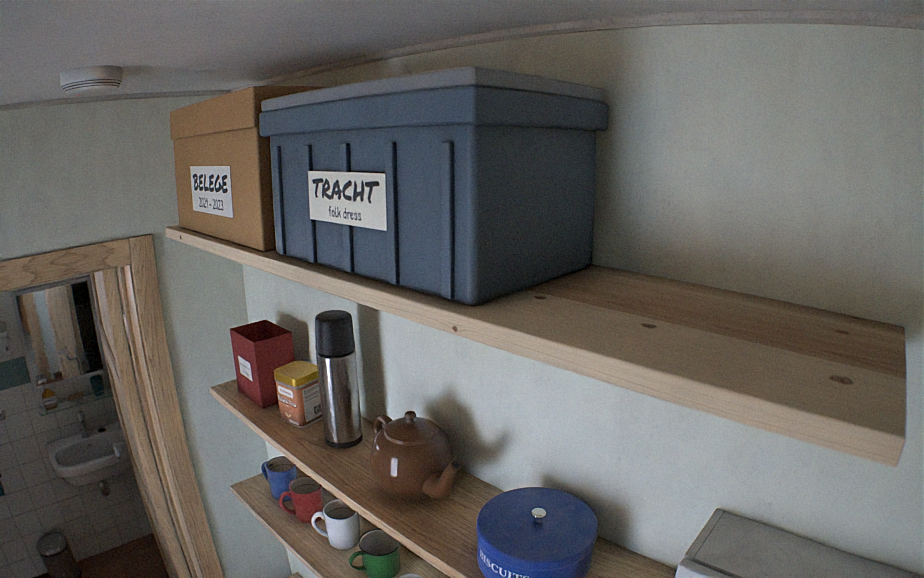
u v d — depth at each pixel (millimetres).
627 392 706
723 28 518
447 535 797
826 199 483
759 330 450
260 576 1664
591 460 768
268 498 1330
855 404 303
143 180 1214
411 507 866
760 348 409
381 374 1090
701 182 581
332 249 668
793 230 516
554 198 590
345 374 1001
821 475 528
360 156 596
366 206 594
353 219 615
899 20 376
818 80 460
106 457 2399
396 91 527
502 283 549
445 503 876
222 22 578
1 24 396
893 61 399
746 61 510
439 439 875
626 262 672
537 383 813
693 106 567
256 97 730
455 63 799
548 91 538
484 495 897
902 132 410
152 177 1230
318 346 993
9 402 2292
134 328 1312
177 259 1320
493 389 880
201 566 1481
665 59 576
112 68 744
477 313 511
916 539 444
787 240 523
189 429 1416
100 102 1091
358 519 1168
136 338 1318
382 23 663
